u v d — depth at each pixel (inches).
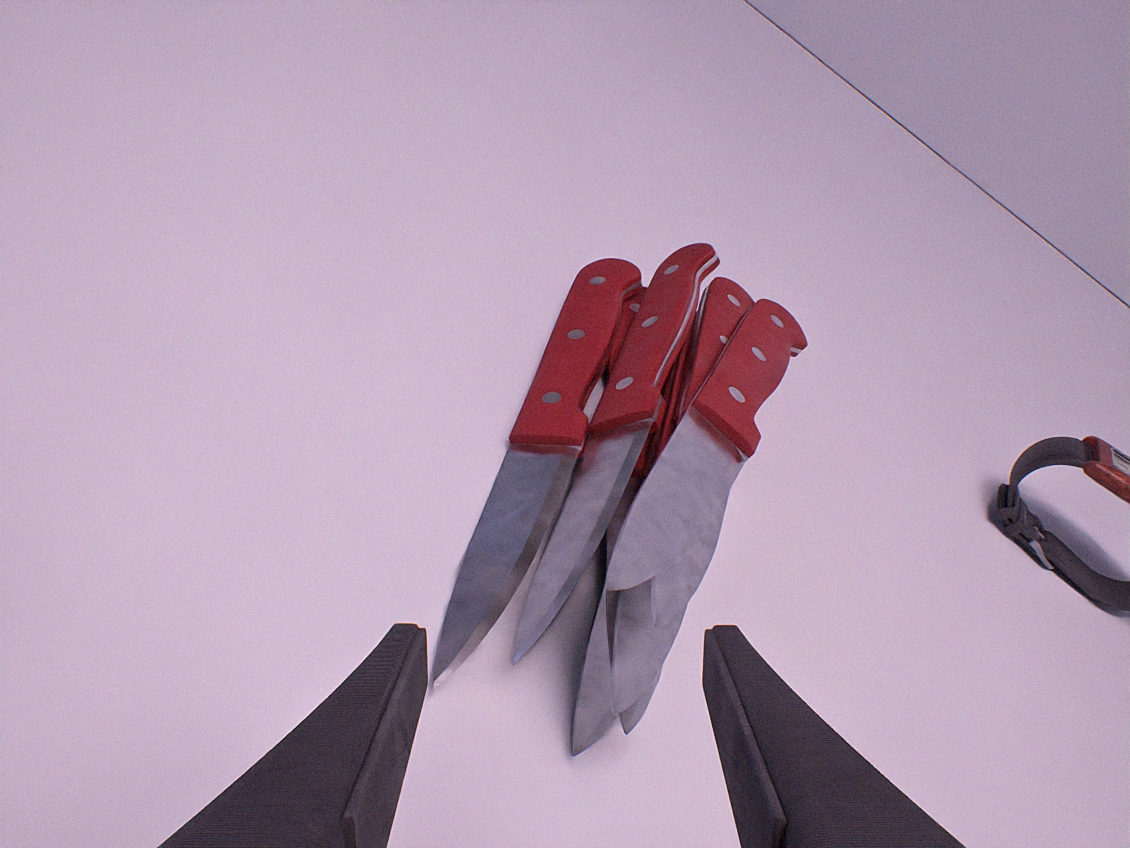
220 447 10.01
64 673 7.70
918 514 15.54
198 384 10.48
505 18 22.93
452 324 13.37
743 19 33.90
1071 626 15.27
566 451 11.68
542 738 9.32
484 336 13.52
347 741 3.89
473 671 9.50
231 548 9.22
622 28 26.64
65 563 8.35
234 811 3.39
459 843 8.21
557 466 11.44
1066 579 16.26
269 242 12.79
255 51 16.25
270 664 8.56
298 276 12.57
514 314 14.25
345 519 10.10
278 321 11.78
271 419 10.61
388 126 16.54
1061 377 23.10
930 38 32.27
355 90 16.91
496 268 14.92
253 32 16.69
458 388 12.46
